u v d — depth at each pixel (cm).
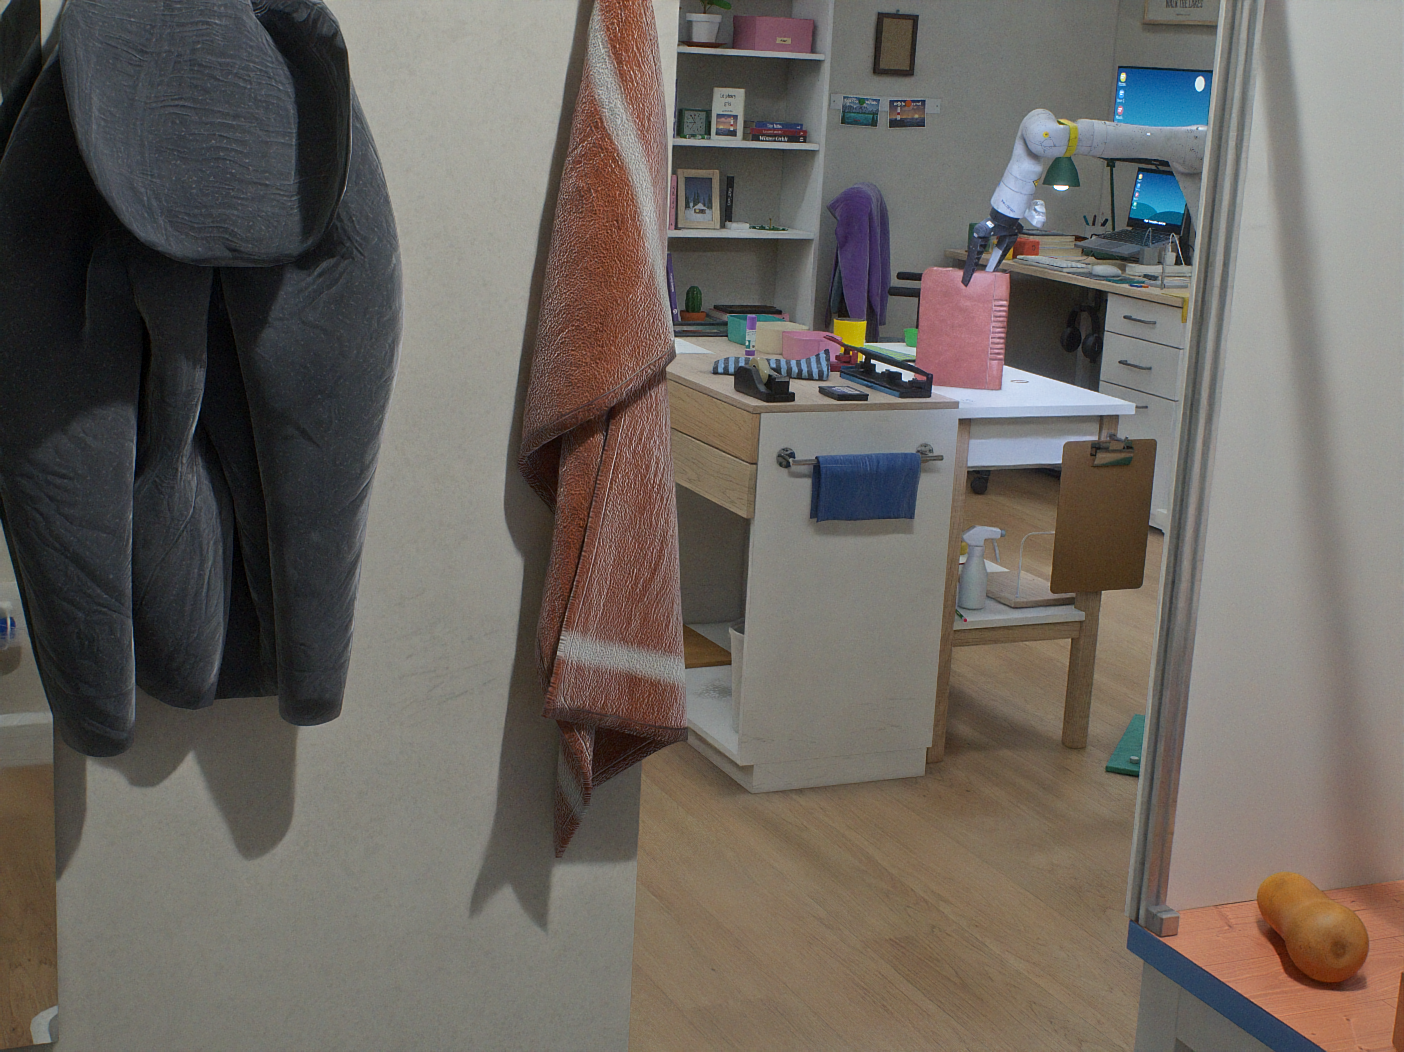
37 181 169.3
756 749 402.3
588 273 192.6
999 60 751.8
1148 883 161.5
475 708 207.9
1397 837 173.7
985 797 409.5
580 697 199.1
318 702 190.2
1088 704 440.6
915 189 749.9
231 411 182.1
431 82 191.9
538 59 195.5
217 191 164.5
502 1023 217.2
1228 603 160.9
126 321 172.6
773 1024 308.8
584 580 196.5
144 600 182.0
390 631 202.4
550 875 215.6
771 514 392.0
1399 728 171.0
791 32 690.0
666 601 204.0
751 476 388.6
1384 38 154.7
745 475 389.6
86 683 181.4
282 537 181.9
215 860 200.4
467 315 198.3
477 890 212.6
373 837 206.6
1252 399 157.4
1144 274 687.1
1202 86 687.2
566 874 216.3
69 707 183.3
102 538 176.9
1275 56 151.2
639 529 200.3
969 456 415.9
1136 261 744.1
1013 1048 305.4
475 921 213.3
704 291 723.1
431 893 210.5
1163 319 642.2
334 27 163.4
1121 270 709.2
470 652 206.3
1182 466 155.3
